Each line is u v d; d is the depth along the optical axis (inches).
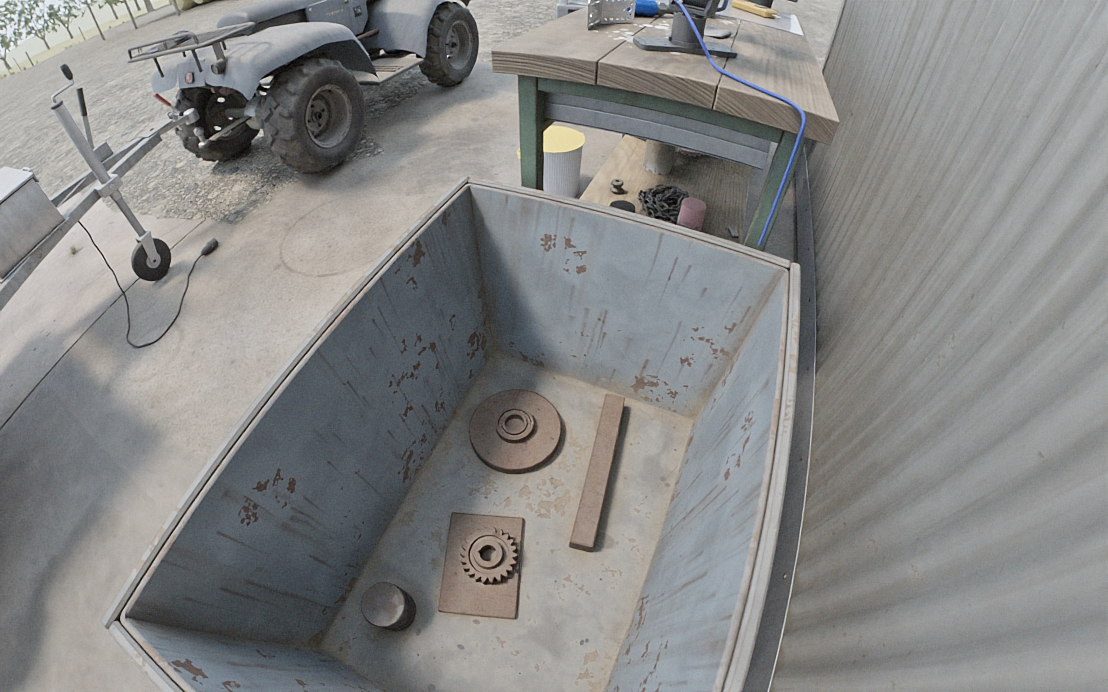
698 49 27.69
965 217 21.35
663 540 34.77
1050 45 12.82
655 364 40.72
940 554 16.18
